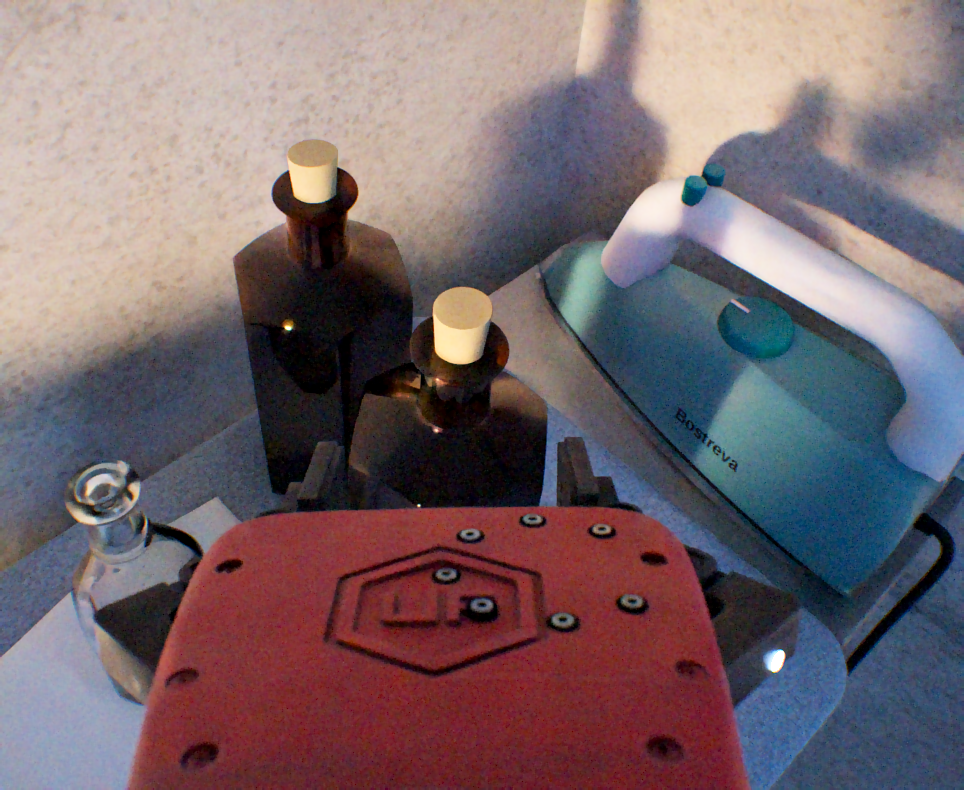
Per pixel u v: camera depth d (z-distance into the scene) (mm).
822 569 495
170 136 452
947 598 658
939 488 477
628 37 615
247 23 445
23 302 447
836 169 553
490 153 650
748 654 192
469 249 703
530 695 146
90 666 441
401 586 179
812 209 580
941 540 495
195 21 424
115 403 532
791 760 439
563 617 166
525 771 132
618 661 155
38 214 425
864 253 568
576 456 262
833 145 546
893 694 752
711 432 522
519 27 591
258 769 134
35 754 413
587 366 600
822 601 503
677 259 687
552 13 606
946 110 486
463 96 593
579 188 724
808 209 582
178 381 560
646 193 520
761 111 570
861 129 528
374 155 566
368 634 164
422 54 544
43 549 481
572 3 615
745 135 588
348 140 543
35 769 409
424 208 634
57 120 404
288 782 131
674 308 536
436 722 141
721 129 599
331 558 188
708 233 492
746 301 526
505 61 602
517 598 174
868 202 548
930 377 438
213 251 518
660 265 543
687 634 164
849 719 812
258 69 466
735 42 559
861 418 486
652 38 602
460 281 721
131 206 460
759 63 554
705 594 215
